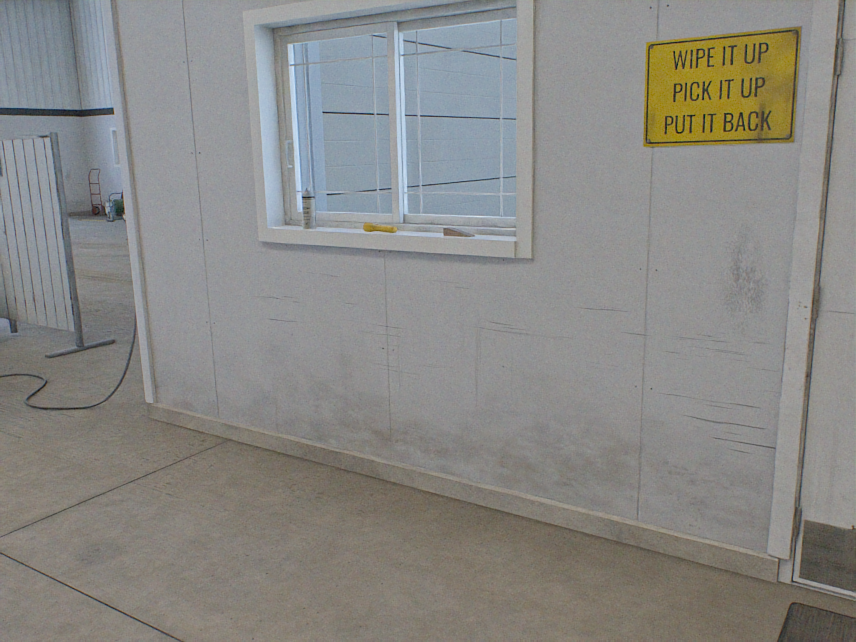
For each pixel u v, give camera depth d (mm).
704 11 2609
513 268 3199
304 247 3811
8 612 2765
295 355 3993
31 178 6303
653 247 2863
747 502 2859
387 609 2731
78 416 4816
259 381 4182
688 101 2690
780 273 2641
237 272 4108
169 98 4130
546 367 3206
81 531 3347
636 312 2948
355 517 3417
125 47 4241
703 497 2947
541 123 3007
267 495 3654
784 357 2671
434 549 3130
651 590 2810
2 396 5252
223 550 3160
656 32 2707
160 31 4066
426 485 3659
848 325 2564
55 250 6308
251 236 3997
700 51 2638
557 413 3221
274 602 2789
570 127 2946
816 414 2673
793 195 2572
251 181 3920
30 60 19181
